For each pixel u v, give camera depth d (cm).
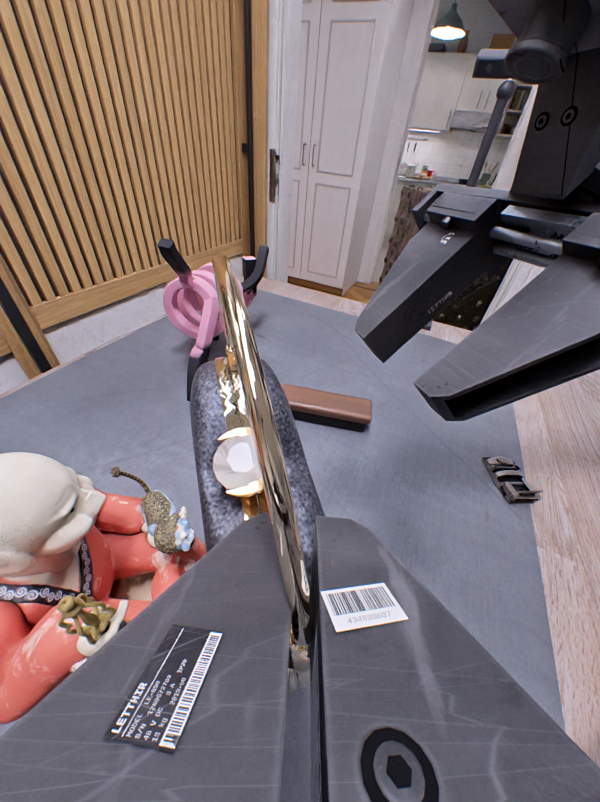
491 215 13.3
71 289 61.1
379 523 34.3
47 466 13.4
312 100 206.6
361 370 58.2
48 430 40.4
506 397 11.7
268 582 5.8
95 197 58.9
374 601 5.4
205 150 79.2
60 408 43.7
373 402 51.0
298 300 81.9
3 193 46.6
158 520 20.4
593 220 9.9
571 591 30.4
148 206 70.1
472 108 369.8
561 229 11.5
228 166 88.7
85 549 17.5
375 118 205.4
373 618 5.1
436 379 11.5
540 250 13.1
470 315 176.2
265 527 7.7
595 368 10.4
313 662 5.5
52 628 12.5
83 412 43.5
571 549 33.9
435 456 42.8
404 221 168.9
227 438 12.0
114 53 54.0
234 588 5.6
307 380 54.2
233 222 99.3
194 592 5.4
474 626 27.2
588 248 9.7
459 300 169.8
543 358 9.6
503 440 46.5
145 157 66.1
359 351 63.7
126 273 70.9
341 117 205.3
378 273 351.6
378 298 15.7
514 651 26.0
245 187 98.5
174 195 75.3
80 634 10.7
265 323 69.8
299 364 57.9
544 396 57.1
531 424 50.4
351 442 43.5
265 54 78.5
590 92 8.8
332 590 5.6
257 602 5.3
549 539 34.6
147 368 52.8
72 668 12.4
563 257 10.6
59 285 58.5
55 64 46.8
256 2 73.2
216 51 71.9
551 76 8.4
